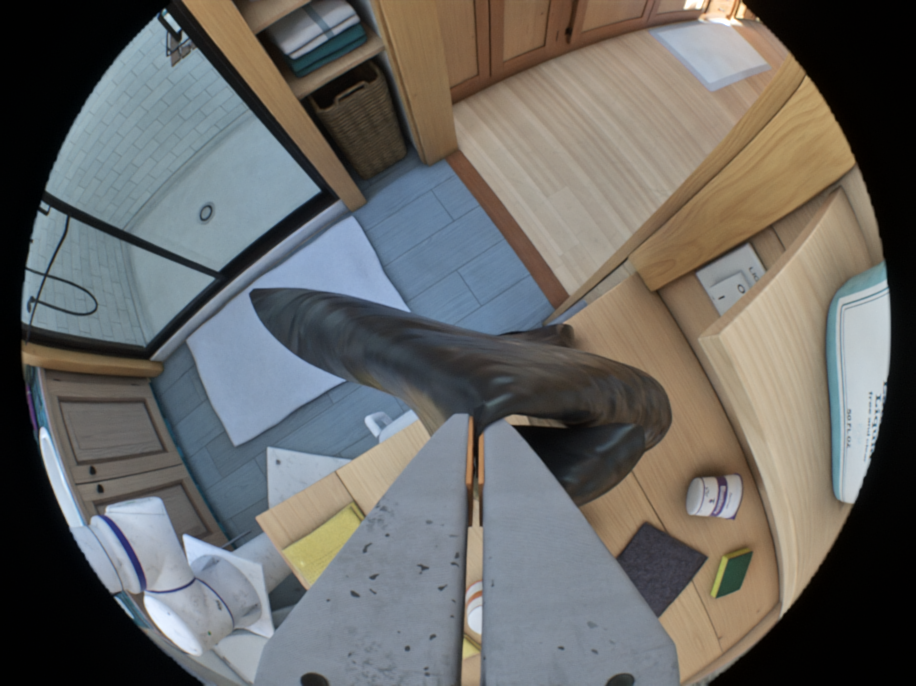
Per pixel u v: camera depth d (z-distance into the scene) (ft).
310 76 2.920
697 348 1.683
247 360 4.878
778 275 0.478
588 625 0.170
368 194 5.033
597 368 0.658
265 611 2.314
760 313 0.474
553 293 4.749
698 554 1.591
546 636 0.167
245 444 4.814
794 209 0.687
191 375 4.964
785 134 0.567
